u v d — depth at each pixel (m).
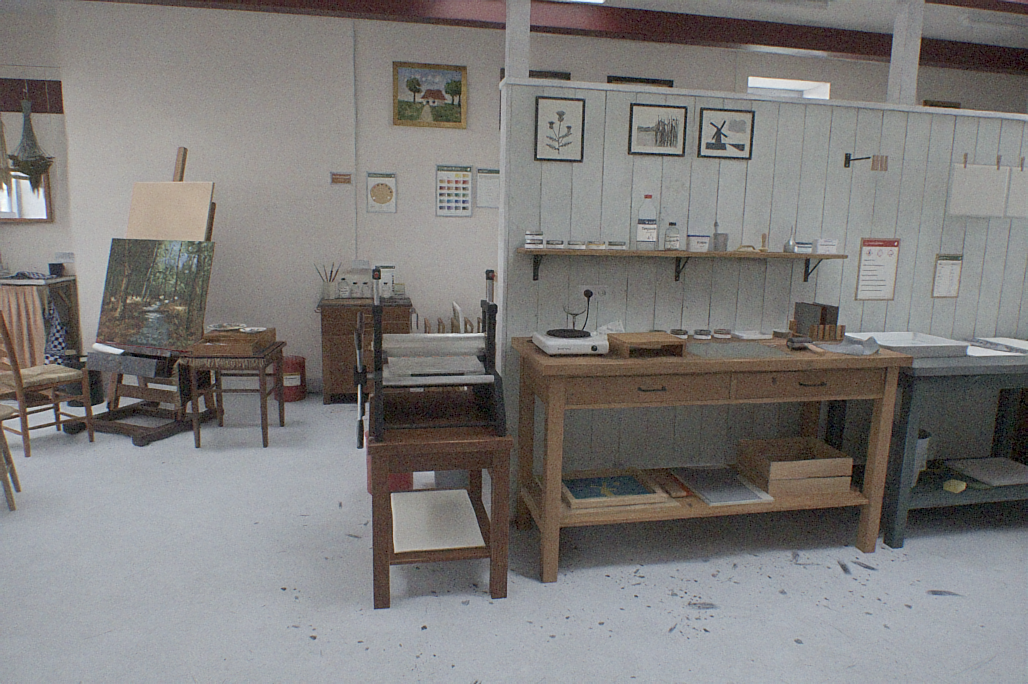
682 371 2.573
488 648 2.240
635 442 3.273
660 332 2.812
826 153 3.213
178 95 4.913
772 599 2.567
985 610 2.505
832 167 3.231
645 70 5.563
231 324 4.464
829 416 3.403
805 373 2.730
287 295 5.309
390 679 2.075
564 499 2.792
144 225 4.615
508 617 2.420
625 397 2.590
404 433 2.458
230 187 5.091
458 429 2.520
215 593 2.523
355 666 2.132
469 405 2.849
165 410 4.653
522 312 3.050
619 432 3.251
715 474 3.138
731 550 2.954
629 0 4.457
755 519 3.272
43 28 4.993
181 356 3.952
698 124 3.062
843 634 2.349
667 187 3.085
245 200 5.128
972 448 3.692
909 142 3.291
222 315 5.238
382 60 5.150
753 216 3.193
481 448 2.409
